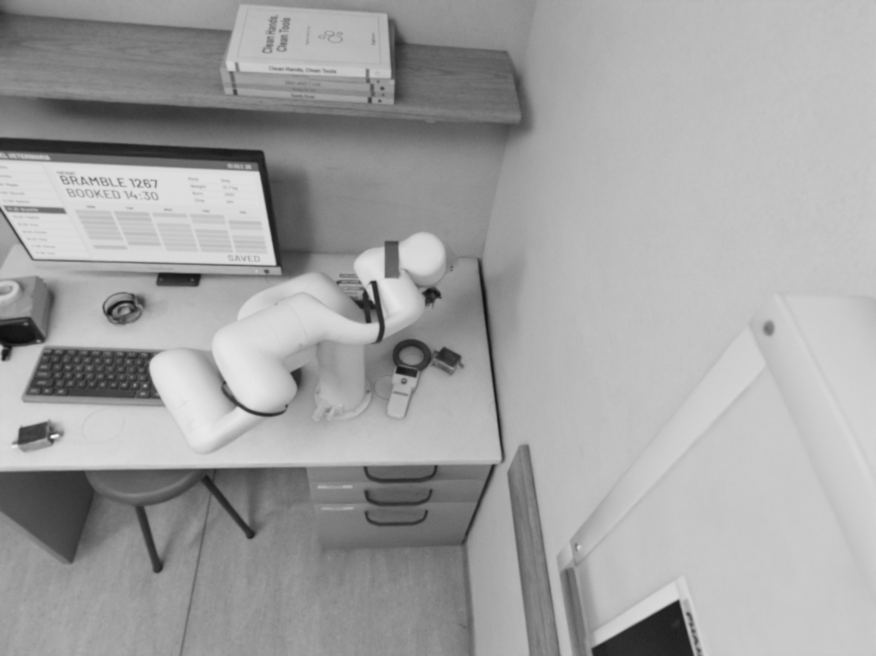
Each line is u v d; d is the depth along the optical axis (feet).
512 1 3.642
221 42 3.573
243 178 3.860
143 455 3.972
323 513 5.073
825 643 0.974
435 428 4.322
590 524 2.011
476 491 4.894
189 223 4.135
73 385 4.150
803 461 1.032
